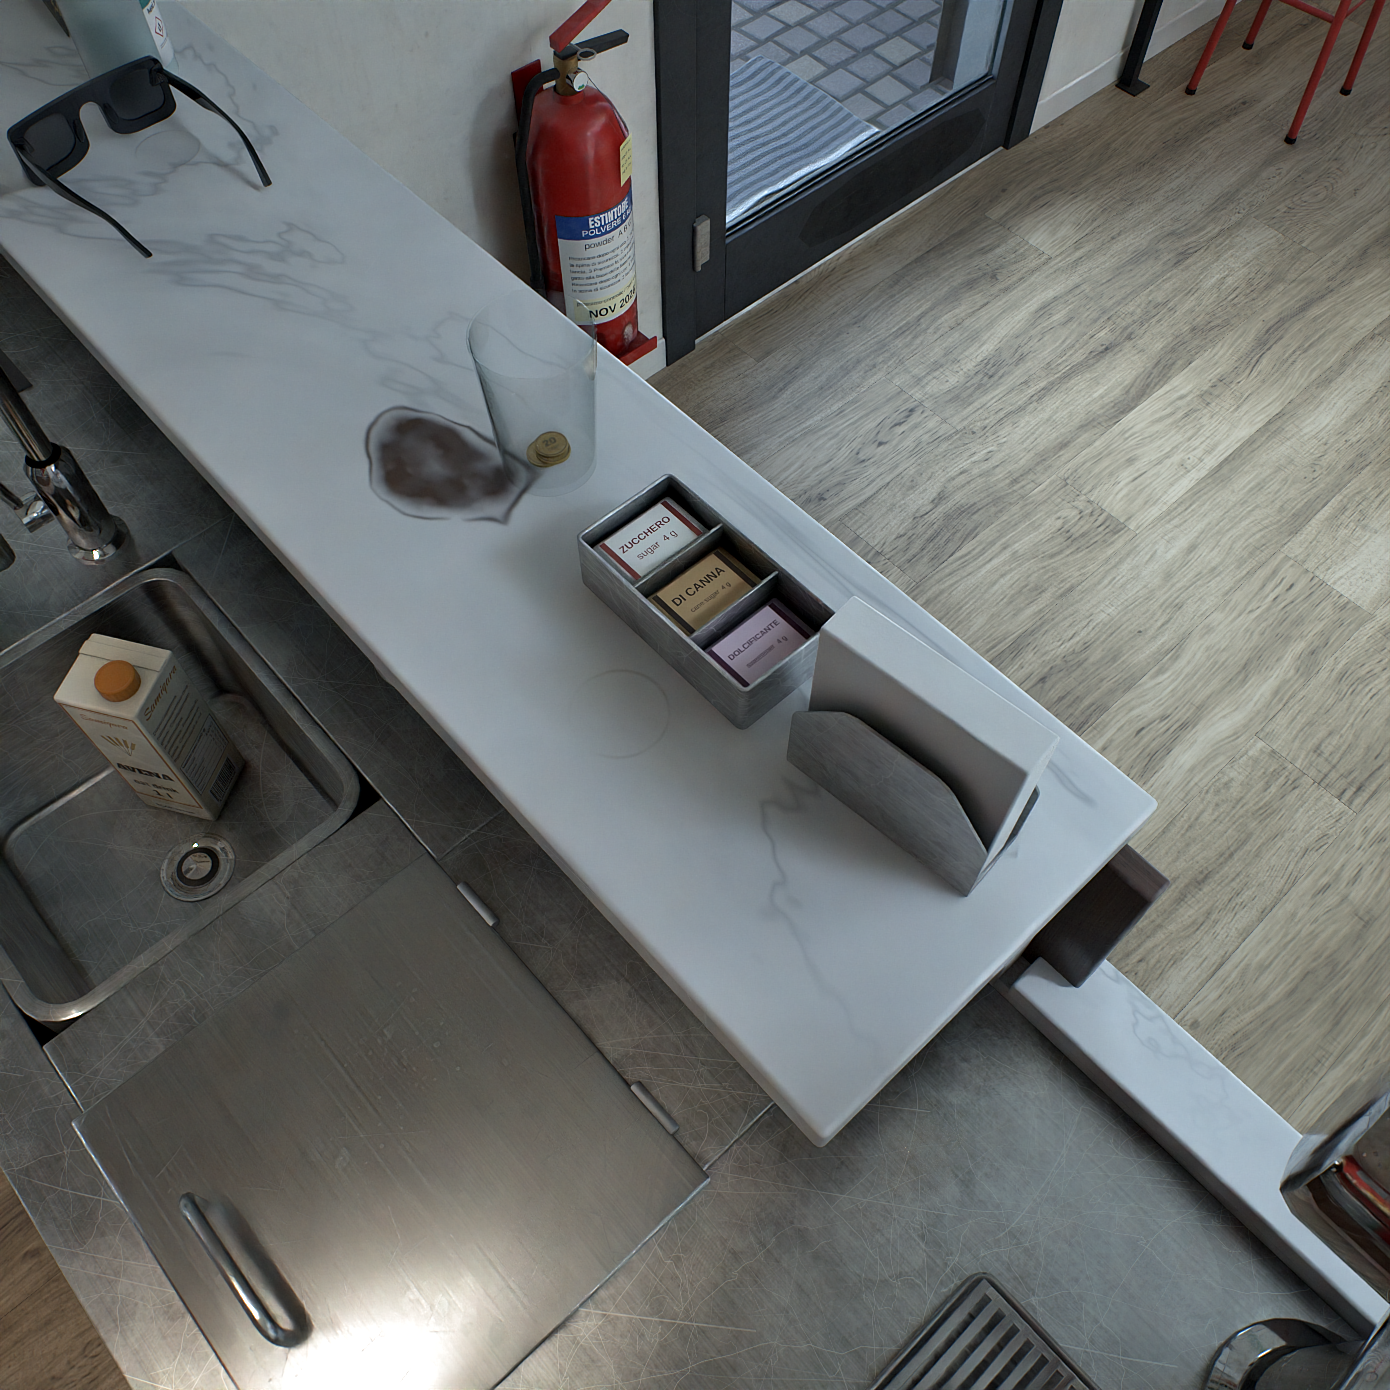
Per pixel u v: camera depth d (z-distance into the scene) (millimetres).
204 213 926
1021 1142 790
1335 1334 726
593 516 774
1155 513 2217
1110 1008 800
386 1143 779
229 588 1015
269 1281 737
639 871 650
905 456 2284
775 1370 722
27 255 901
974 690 565
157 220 922
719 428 2319
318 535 766
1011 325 2468
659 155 2004
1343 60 2959
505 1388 716
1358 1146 442
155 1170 770
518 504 779
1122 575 2144
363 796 930
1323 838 1885
